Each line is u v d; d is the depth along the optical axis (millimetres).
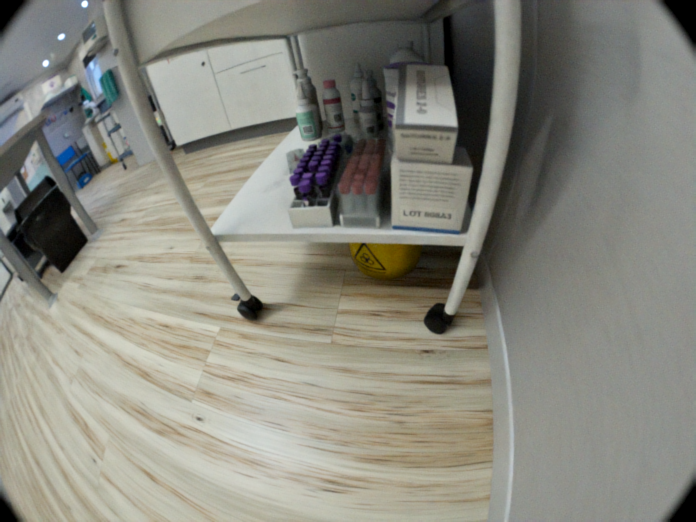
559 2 90
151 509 239
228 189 1007
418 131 217
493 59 316
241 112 1304
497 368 366
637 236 101
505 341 362
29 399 340
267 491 302
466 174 249
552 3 101
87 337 552
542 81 196
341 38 567
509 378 320
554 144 210
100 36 726
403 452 332
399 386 412
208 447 356
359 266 580
